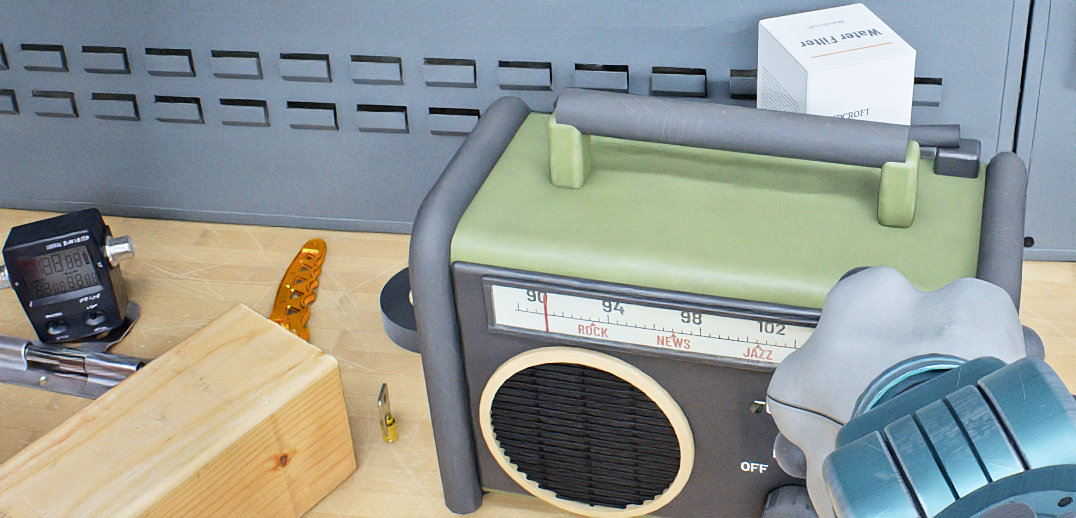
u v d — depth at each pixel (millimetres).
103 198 989
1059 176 989
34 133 961
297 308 914
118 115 948
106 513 631
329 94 949
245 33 925
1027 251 1019
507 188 725
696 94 950
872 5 923
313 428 746
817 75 815
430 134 966
